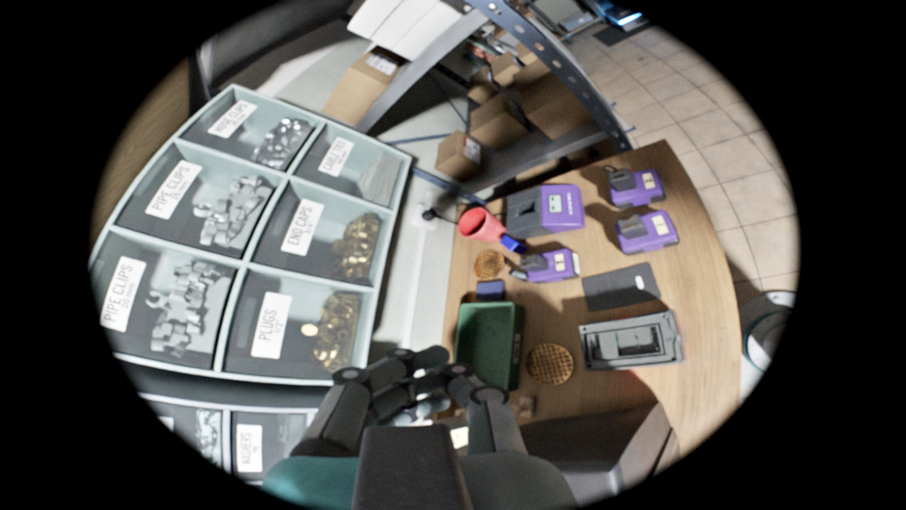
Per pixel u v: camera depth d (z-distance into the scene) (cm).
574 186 53.3
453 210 82.0
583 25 175.4
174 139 25.1
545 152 58.8
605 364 32.4
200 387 23.4
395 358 10.3
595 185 52.4
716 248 29.9
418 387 10.8
